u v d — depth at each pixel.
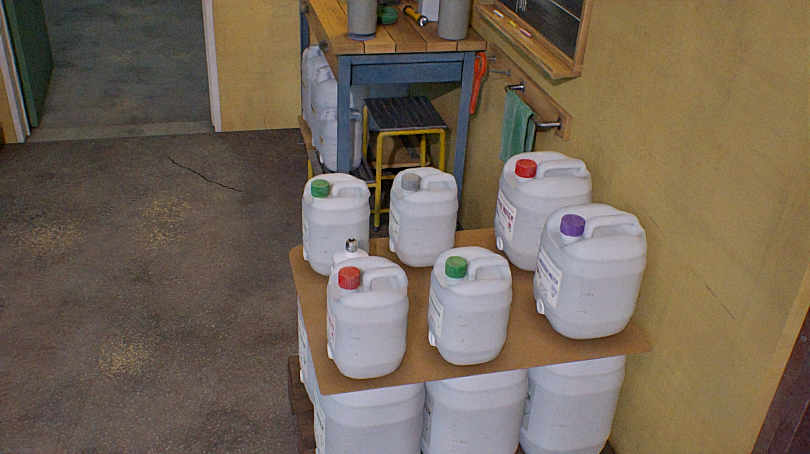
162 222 3.188
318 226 1.895
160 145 3.785
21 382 2.368
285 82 3.902
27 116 3.986
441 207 1.947
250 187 3.477
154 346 2.539
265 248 3.065
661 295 1.843
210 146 3.805
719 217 1.607
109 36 5.100
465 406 1.771
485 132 2.914
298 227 3.211
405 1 3.190
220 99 3.865
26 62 3.723
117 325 2.619
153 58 4.797
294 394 2.187
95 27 5.240
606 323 1.781
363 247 1.962
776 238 1.449
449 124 3.337
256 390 2.392
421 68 2.871
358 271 1.608
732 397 1.615
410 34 2.822
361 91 3.285
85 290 2.773
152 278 2.856
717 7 1.557
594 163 2.109
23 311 2.655
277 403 2.350
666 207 1.792
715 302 1.644
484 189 2.978
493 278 1.696
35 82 3.907
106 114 4.058
